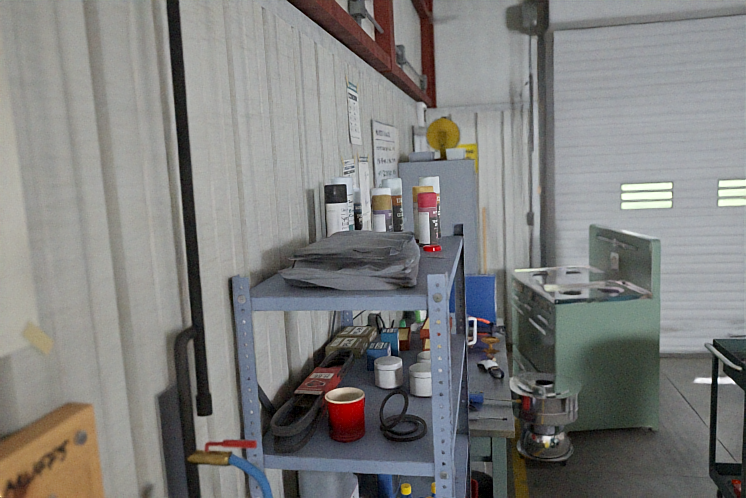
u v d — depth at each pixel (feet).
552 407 11.111
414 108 14.922
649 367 12.500
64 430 2.252
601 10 15.207
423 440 4.221
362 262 4.238
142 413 2.987
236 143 4.244
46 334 2.352
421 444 4.164
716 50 16.060
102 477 2.669
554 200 17.139
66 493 2.254
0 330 2.122
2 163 2.145
